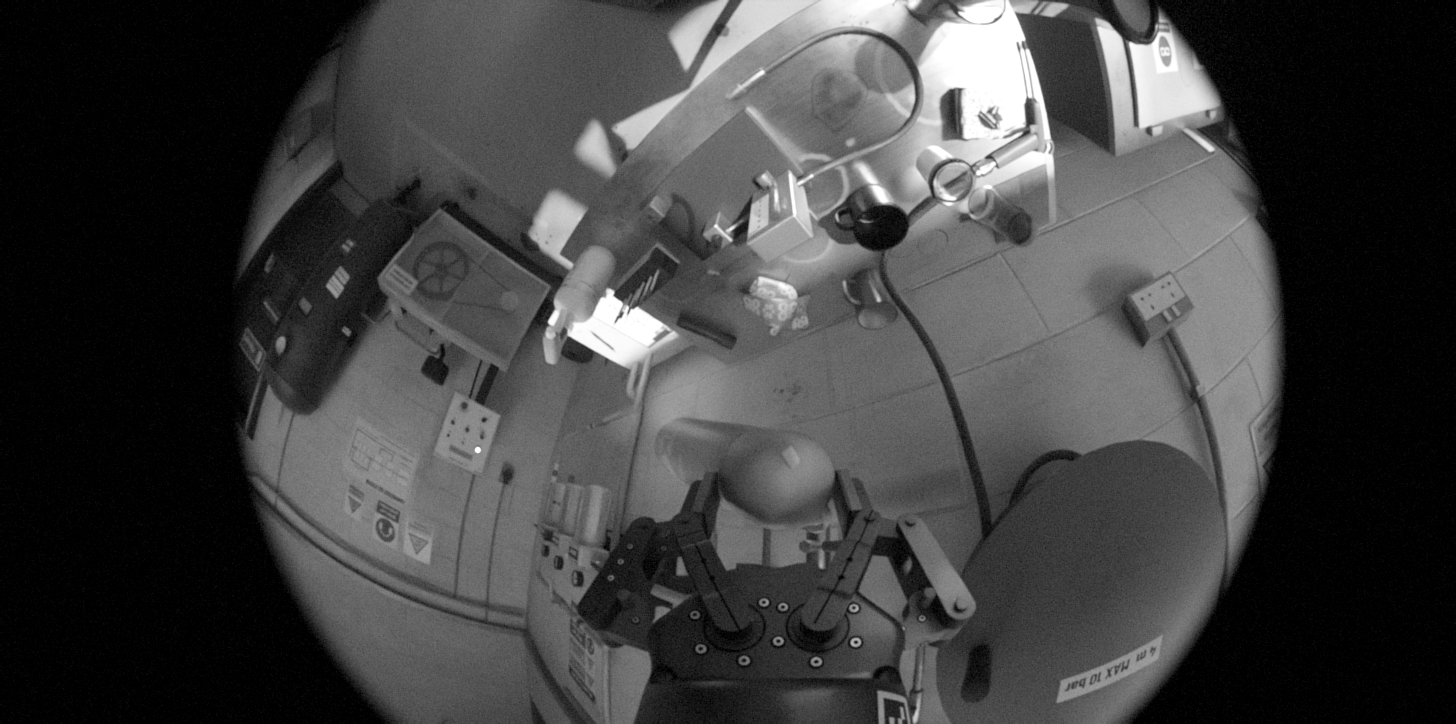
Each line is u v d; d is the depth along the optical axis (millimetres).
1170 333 152
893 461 462
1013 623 123
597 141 1051
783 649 59
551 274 1737
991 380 405
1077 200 358
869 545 93
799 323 652
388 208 715
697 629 66
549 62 673
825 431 583
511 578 1156
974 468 287
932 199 405
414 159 772
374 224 637
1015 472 314
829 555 303
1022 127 257
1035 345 368
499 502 1338
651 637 61
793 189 348
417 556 688
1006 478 320
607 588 77
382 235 715
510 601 1055
